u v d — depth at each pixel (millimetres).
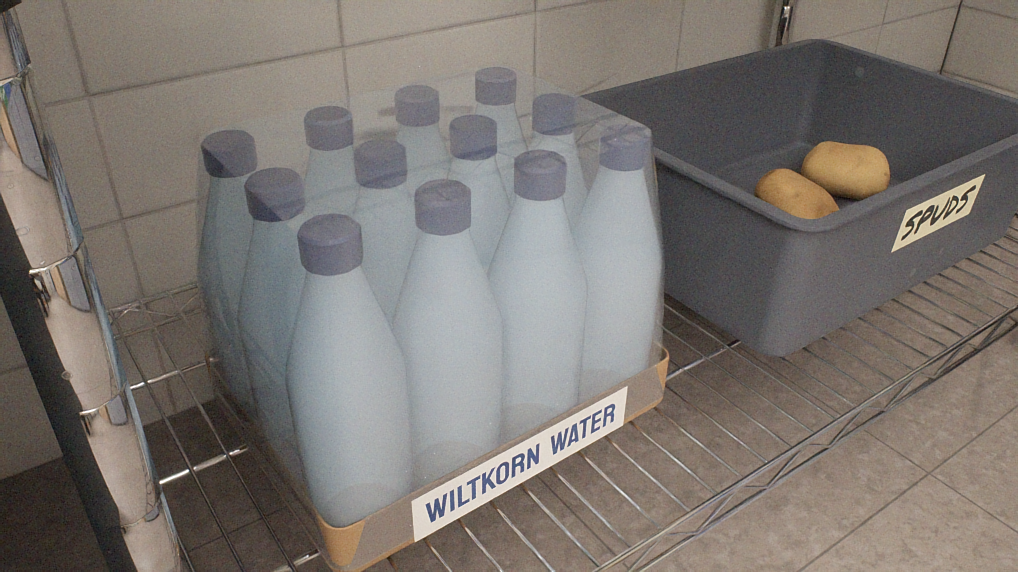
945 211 695
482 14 822
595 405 549
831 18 1159
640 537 707
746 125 925
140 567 282
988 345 723
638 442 803
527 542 504
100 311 238
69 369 234
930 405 852
